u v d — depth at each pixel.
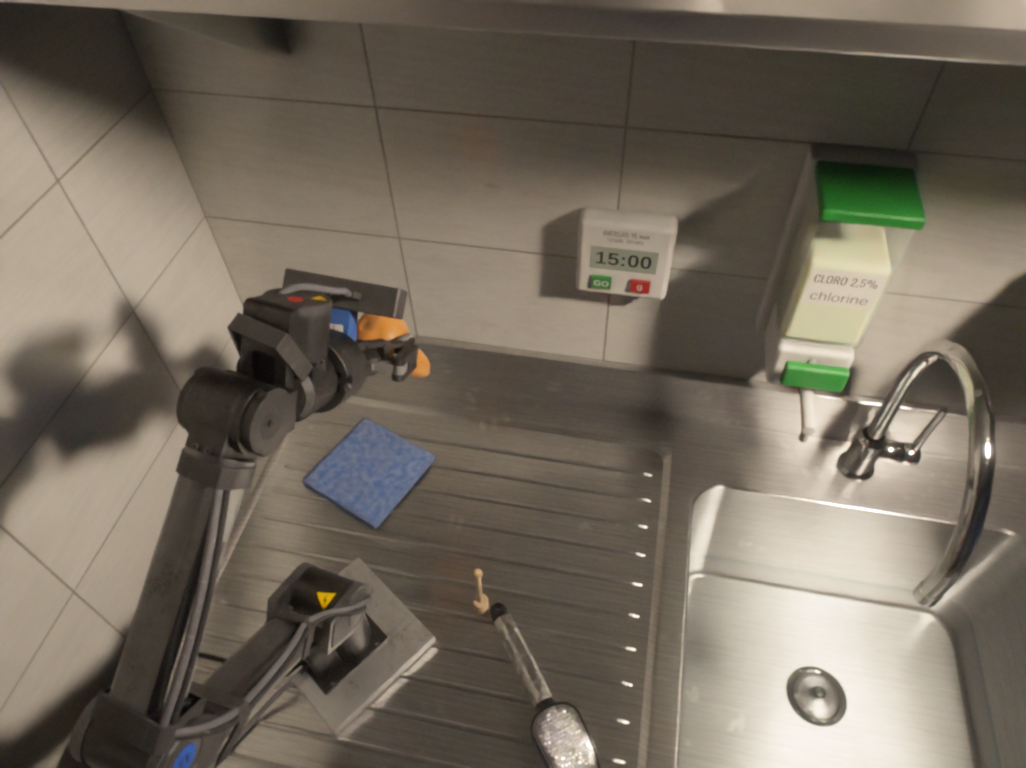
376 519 1.077
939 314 0.941
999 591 1.090
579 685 0.925
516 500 1.102
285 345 0.603
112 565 0.986
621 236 0.910
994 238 0.844
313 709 0.917
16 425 0.797
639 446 1.158
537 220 0.963
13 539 0.814
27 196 0.771
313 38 0.836
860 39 0.434
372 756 0.880
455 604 1.000
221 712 0.650
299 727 0.904
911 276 0.907
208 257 1.109
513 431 1.186
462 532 1.071
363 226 1.035
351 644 0.903
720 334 1.047
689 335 1.061
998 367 0.985
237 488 0.580
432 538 1.066
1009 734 1.014
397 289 0.721
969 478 0.728
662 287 0.959
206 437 0.574
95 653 0.976
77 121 0.823
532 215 0.959
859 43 0.436
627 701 0.911
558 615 0.985
